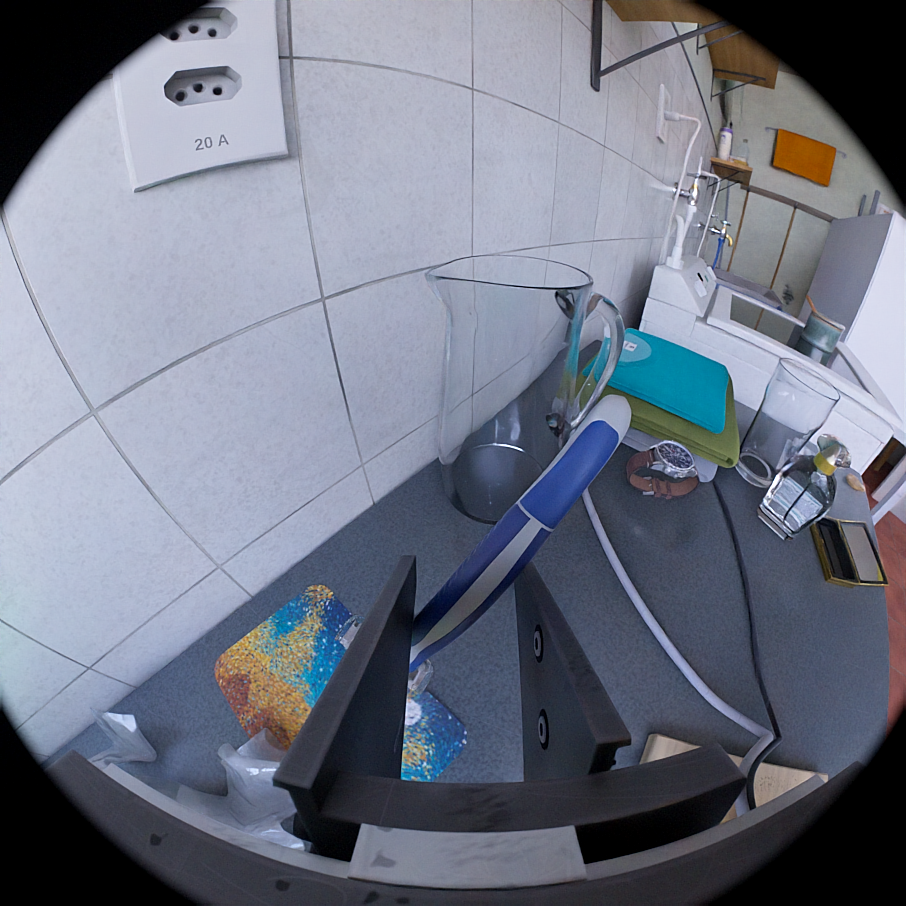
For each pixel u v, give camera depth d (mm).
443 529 304
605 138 318
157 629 183
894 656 573
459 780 156
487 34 138
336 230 172
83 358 98
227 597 232
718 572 253
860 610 185
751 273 1854
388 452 315
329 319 202
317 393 224
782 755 123
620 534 293
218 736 161
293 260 163
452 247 248
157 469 153
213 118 82
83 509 120
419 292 248
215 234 122
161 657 192
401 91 139
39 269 64
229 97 85
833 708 132
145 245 99
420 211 207
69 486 110
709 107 670
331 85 111
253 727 170
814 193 1133
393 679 63
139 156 70
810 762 109
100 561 135
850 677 143
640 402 365
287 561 273
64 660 118
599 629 230
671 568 262
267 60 78
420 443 347
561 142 267
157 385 136
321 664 211
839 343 573
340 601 251
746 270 1872
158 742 144
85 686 133
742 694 170
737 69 469
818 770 101
